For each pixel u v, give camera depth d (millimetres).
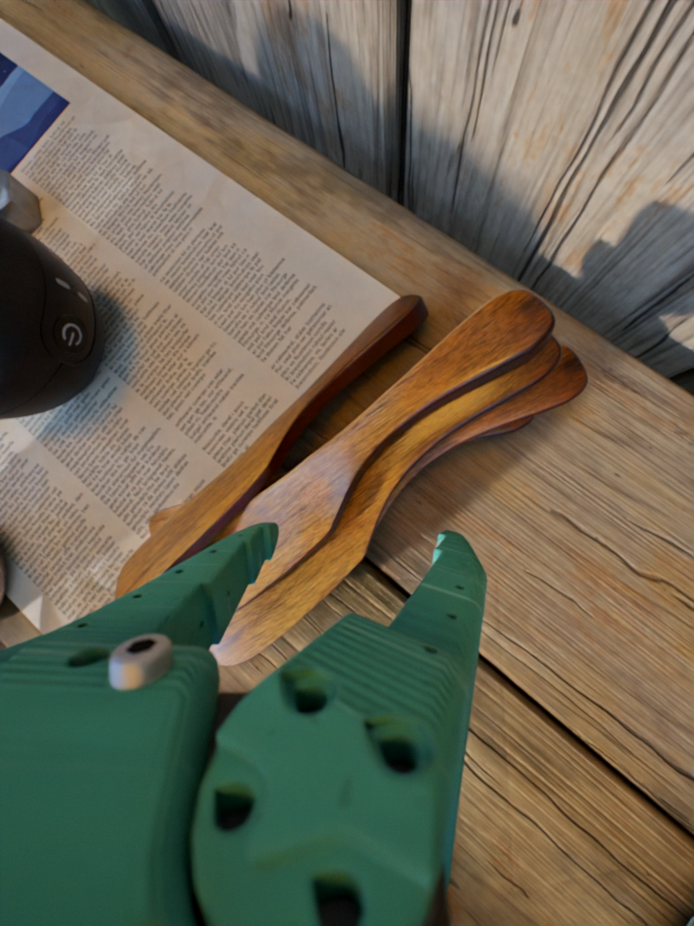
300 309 173
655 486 149
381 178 201
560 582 149
